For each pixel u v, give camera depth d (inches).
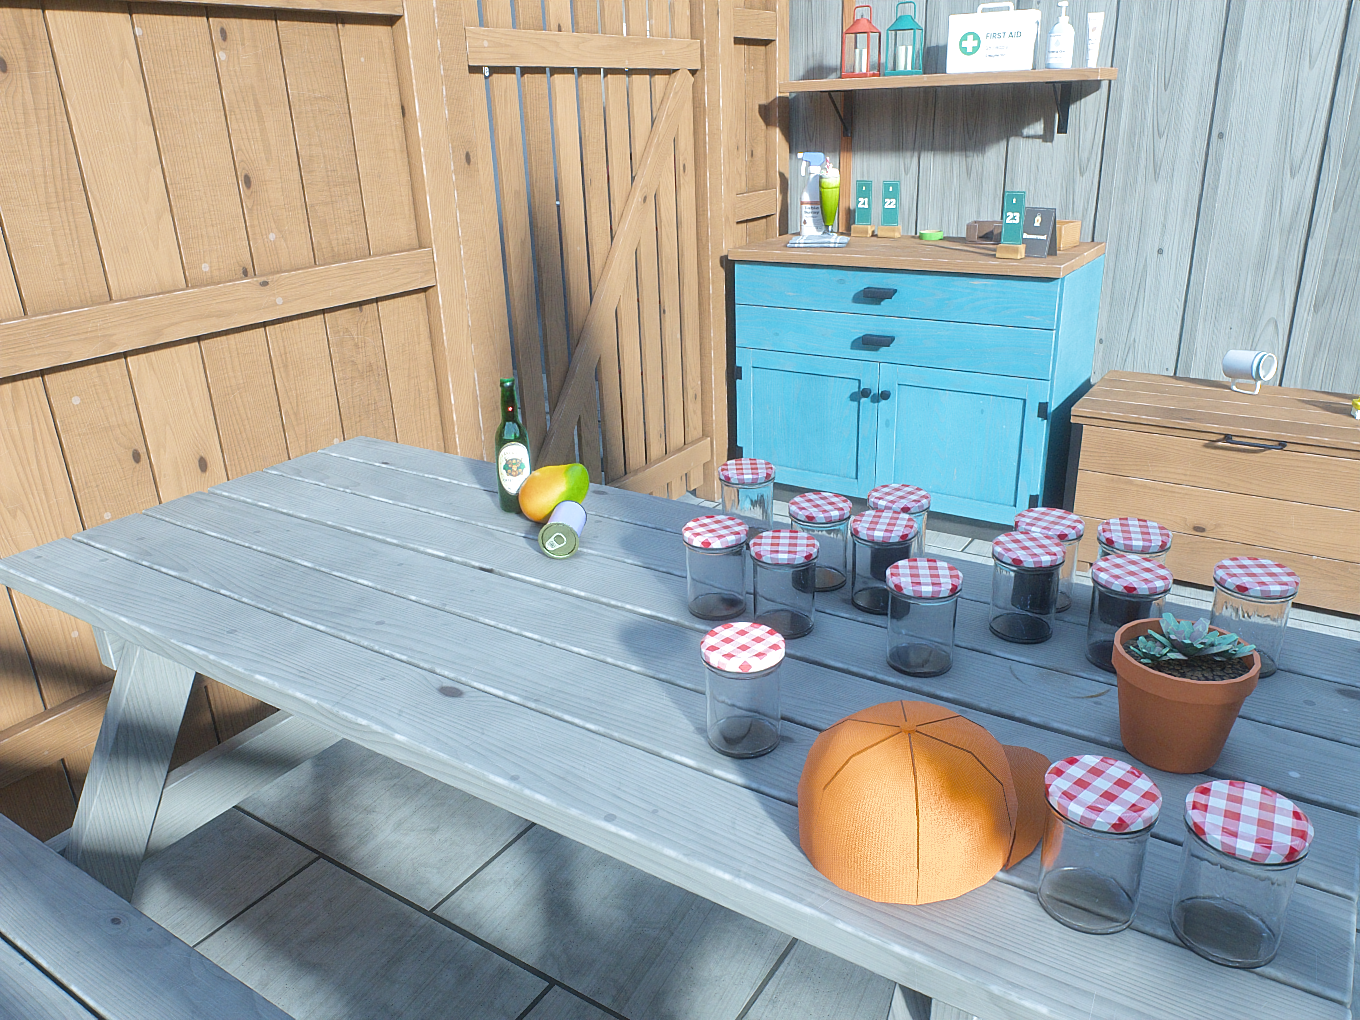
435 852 79.63
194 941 71.64
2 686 71.19
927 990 31.03
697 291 137.21
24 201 66.87
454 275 97.64
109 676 77.68
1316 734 40.80
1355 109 111.07
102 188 70.87
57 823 76.25
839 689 45.04
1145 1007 28.76
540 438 115.36
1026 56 121.87
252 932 72.29
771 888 33.74
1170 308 128.07
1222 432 107.74
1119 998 29.09
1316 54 111.35
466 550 60.89
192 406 79.47
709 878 34.85
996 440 123.95
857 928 31.98
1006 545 47.71
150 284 74.95
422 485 71.91
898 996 33.75
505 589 55.69
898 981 31.58
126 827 59.03
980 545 130.56
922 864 32.13
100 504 74.76
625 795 38.60
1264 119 116.00
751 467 59.18
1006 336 118.76
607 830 37.07
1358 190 113.34
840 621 50.95
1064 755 39.95
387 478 73.57
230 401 82.15
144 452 76.87
